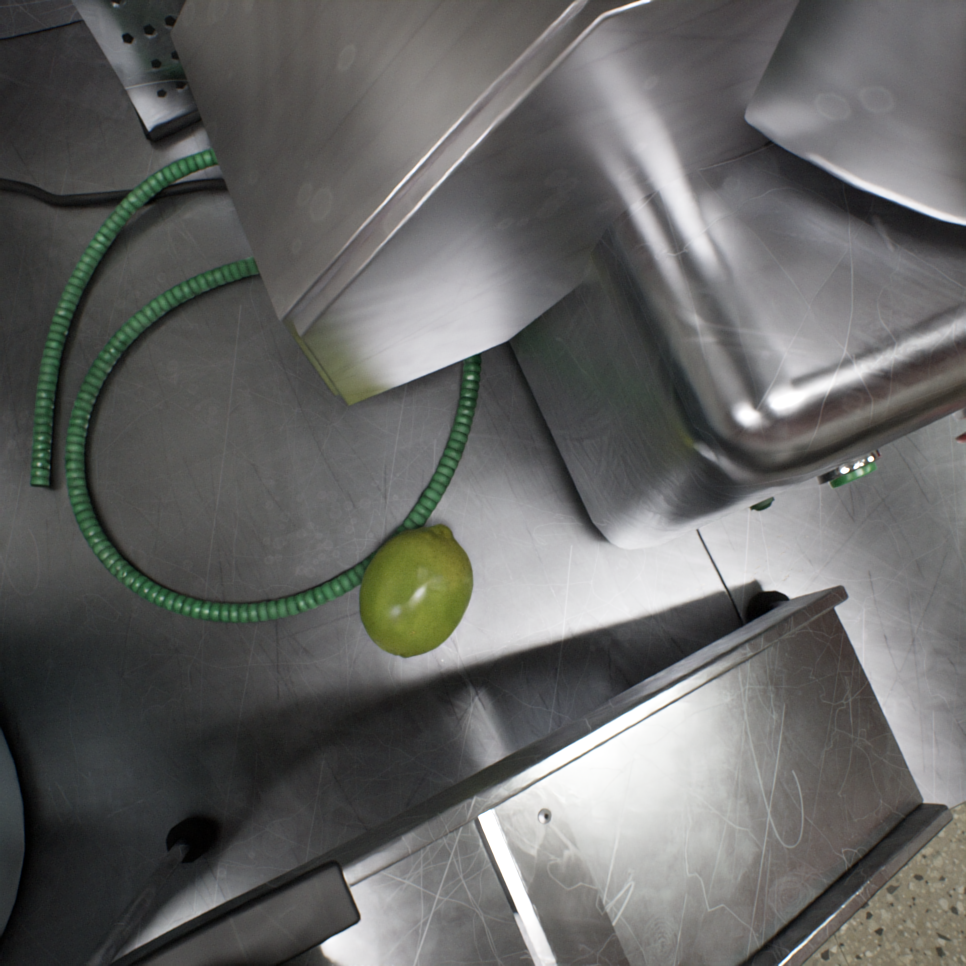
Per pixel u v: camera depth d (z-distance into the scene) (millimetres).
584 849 264
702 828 285
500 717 384
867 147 151
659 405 200
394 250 161
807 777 312
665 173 178
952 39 124
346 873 221
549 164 154
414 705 386
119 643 393
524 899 253
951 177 148
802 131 157
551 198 167
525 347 348
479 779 264
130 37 383
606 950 254
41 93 458
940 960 1152
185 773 380
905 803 328
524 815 260
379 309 184
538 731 383
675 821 281
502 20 128
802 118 154
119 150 450
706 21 128
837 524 402
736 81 150
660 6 119
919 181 153
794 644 333
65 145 451
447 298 194
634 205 187
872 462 310
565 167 157
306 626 394
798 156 184
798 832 301
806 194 182
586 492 349
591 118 144
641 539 322
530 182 157
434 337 215
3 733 384
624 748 283
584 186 168
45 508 407
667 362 190
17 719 385
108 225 426
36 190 438
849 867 304
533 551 400
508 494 407
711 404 181
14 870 359
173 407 418
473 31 132
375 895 237
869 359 175
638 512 282
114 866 371
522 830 258
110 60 390
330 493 407
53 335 415
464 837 254
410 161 146
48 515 406
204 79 188
